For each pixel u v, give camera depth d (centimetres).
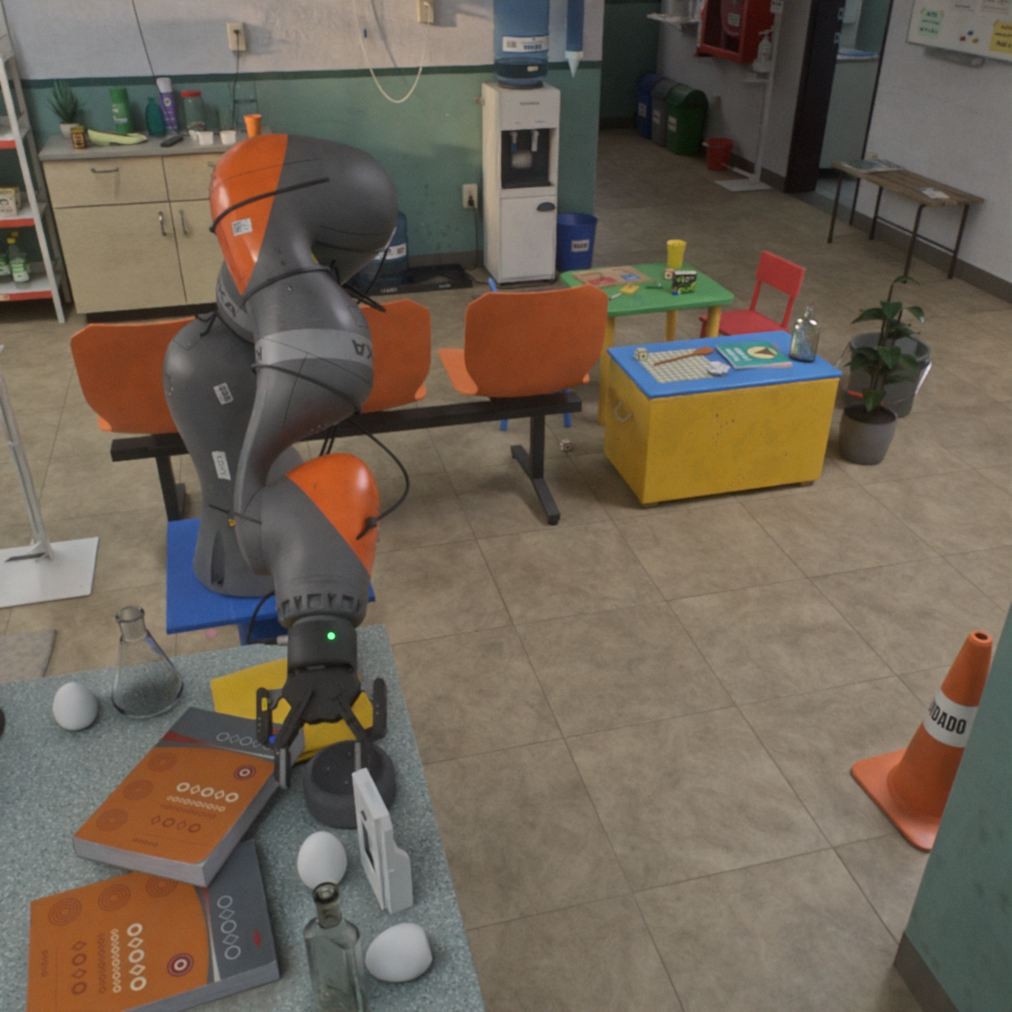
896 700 256.2
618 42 860.9
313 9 473.4
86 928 93.5
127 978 89.1
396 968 89.2
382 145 512.1
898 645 275.1
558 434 383.8
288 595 108.0
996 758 155.8
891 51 572.4
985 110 507.9
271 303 112.5
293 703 105.8
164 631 279.9
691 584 299.6
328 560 108.4
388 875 94.5
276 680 124.6
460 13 490.5
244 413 151.5
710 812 224.6
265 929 93.2
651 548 316.2
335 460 113.8
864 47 901.8
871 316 346.6
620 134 877.7
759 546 317.3
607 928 199.2
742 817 223.4
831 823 222.0
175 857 96.5
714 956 194.0
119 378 270.6
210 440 151.7
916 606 290.4
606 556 312.2
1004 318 490.9
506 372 299.8
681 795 228.8
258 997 90.4
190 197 460.6
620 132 885.4
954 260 536.5
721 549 315.8
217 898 96.2
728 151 752.4
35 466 361.5
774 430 332.1
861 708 253.6
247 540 110.5
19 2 443.0
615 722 249.1
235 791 104.5
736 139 758.6
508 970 191.4
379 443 124.3
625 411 337.5
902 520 330.8
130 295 475.8
